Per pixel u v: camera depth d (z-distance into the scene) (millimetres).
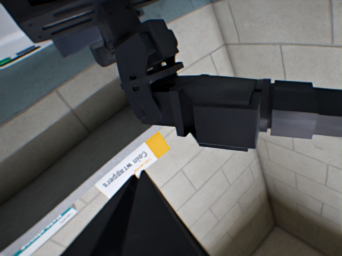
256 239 1916
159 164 872
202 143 152
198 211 1153
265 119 149
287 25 626
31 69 464
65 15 129
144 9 621
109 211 56
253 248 1952
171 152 897
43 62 479
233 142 142
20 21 109
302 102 143
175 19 710
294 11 573
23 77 458
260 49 784
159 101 169
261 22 690
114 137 537
